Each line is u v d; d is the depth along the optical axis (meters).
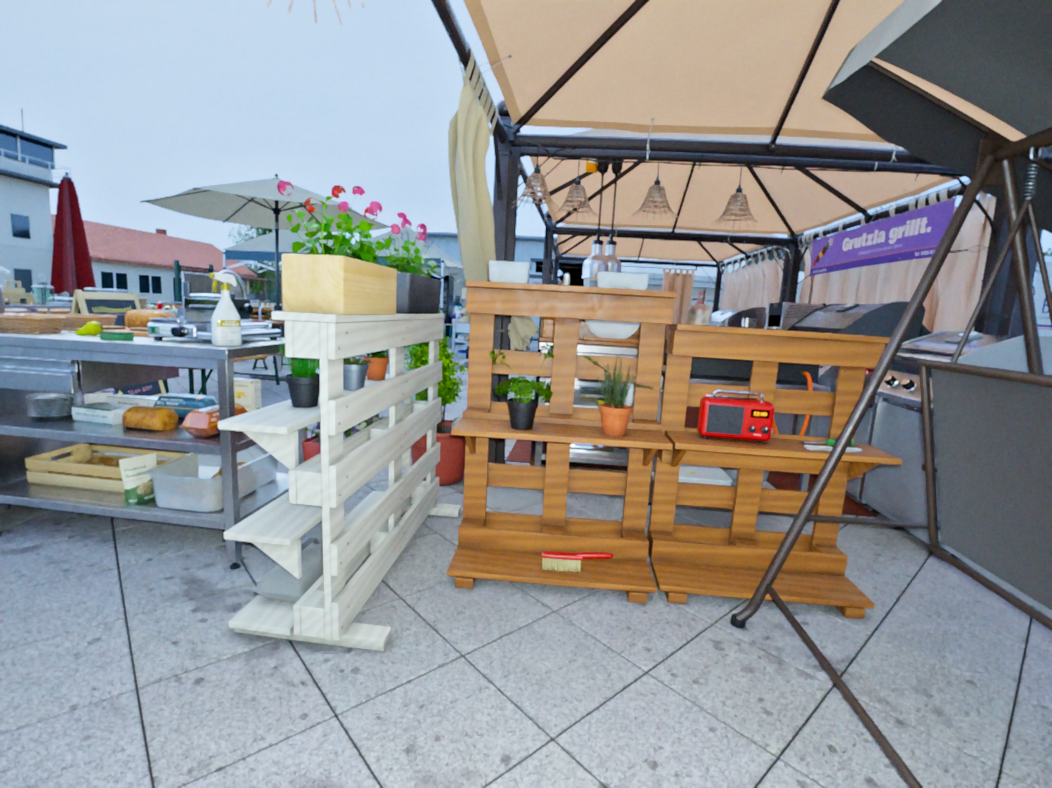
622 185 5.335
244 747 1.176
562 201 5.102
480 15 1.815
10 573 1.811
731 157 3.024
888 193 3.906
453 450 3.011
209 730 1.216
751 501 2.148
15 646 1.445
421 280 2.121
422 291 2.158
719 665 1.568
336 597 1.530
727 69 2.434
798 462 2.004
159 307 8.409
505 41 2.026
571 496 2.986
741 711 1.379
